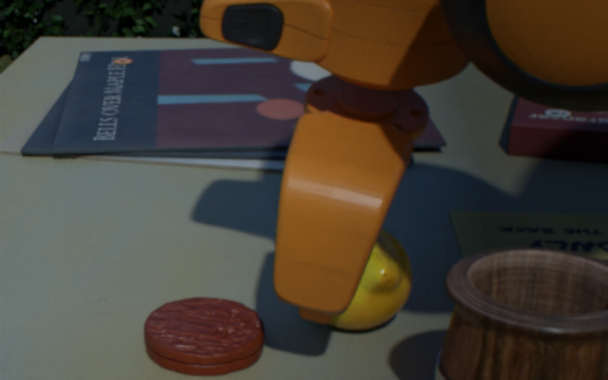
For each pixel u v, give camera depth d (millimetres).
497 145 944
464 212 819
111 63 1191
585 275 515
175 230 819
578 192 845
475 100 1054
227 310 670
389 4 520
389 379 622
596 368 473
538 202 832
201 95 1073
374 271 626
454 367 505
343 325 656
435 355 642
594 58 402
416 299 704
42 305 723
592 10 393
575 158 900
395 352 647
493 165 903
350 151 552
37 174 937
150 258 778
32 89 1160
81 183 913
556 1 397
